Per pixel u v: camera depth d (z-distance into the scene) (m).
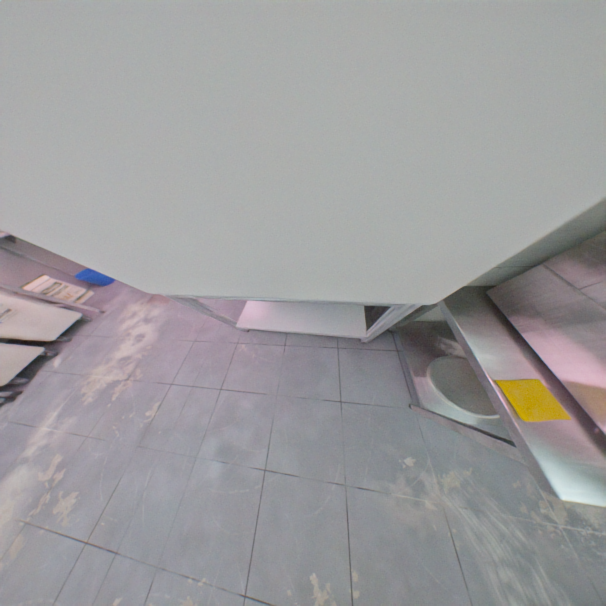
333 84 0.127
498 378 0.441
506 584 0.578
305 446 0.882
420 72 0.118
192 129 0.163
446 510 0.692
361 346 1.187
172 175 0.208
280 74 0.126
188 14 0.108
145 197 0.243
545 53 0.106
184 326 1.533
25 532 0.817
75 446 1.027
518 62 0.110
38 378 1.384
